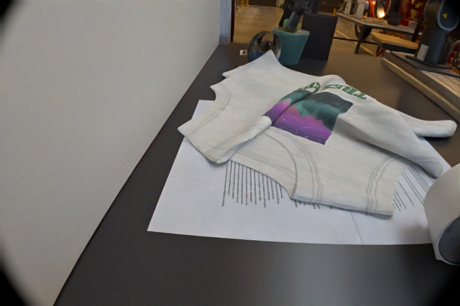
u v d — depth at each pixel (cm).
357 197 19.5
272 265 15.4
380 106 28.6
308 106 31.8
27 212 10.5
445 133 29.1
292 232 17.6
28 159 10.4
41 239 11.4
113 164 18.8
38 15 9.8
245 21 762.7
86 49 13.9
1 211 8.8
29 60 9.8
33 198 10.9
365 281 14.4
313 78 44.5
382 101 40.0
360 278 14.6
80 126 14.3
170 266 15.0
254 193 20.7
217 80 44.0
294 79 44.7
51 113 11.7
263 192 20.9
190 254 15.8
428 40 47.0
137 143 22.9
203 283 14.2
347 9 408.6
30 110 10.3
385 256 15.9
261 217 18.6
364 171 23.5
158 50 25.5
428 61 48.7
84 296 12.8
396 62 55.6
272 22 780.1
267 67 48.4
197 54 44.0
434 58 47.8
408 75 50.6
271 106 33.1
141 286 13.8
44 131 11.4
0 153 8.8
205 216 18.5
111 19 16.0
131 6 18.5
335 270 15.1
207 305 13.1
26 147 10.3
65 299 12.4
